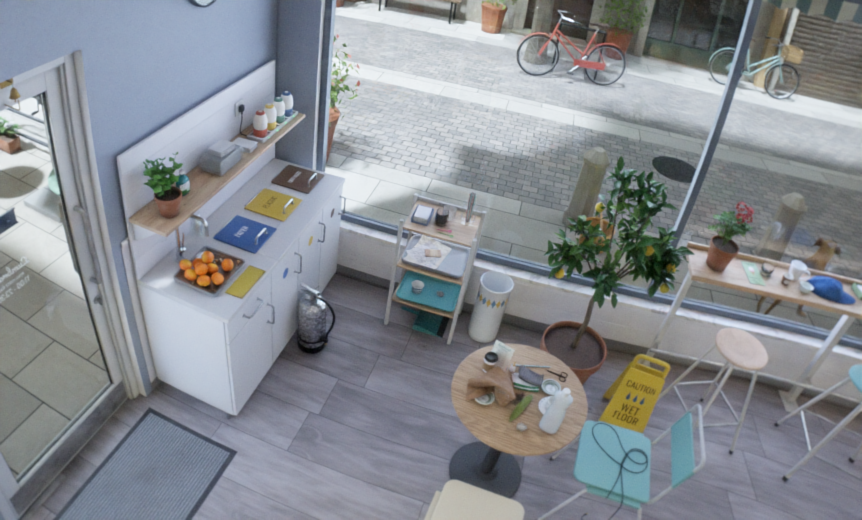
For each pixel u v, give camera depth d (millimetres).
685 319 3185
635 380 2731
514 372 2459
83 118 2187
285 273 3064
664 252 2637
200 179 2836
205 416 2859
